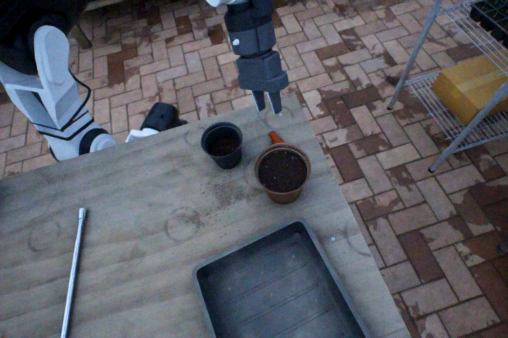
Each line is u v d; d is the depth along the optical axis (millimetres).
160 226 637
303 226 565
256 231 613
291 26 2131
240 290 559
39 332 558
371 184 1493
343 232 596
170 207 657
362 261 566
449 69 1393
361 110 1720
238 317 537
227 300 553
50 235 651
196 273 535
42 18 742
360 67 1881
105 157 739
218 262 553
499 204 1388
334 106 1751
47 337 552
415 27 2011
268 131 731
